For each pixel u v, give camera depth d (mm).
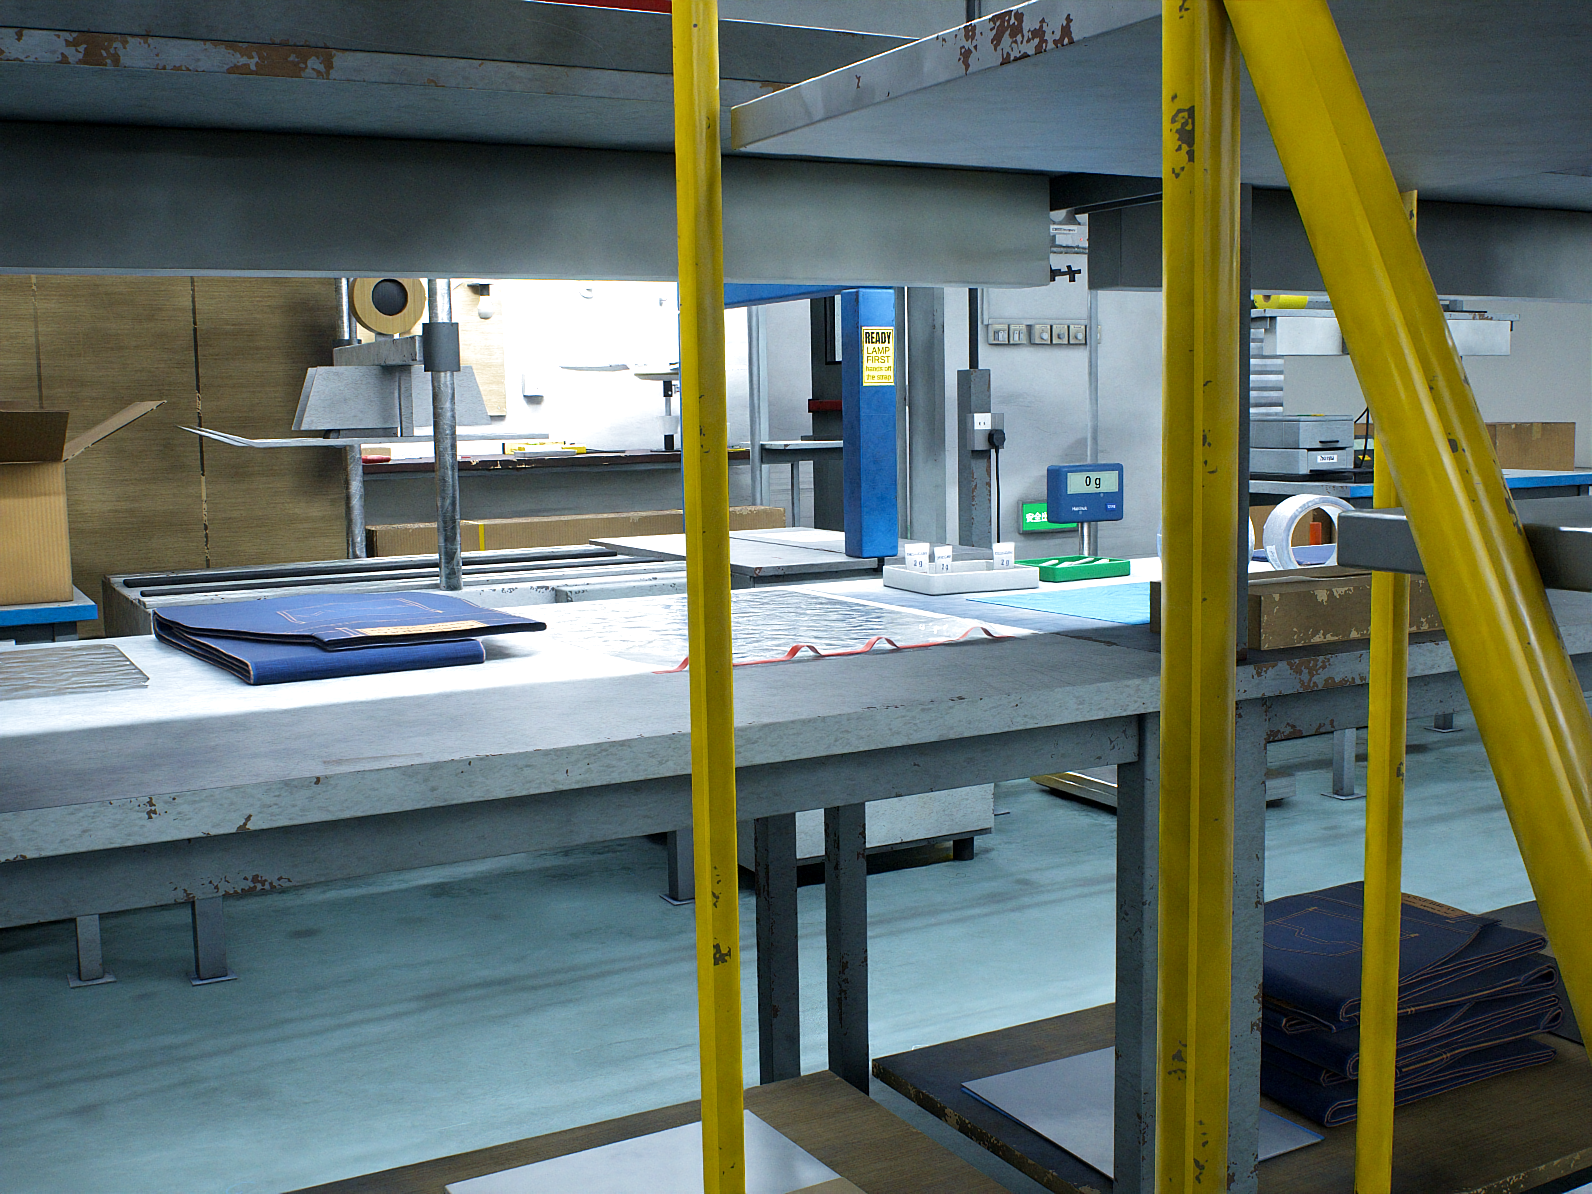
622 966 3125
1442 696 1612
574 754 1149
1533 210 1848
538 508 6742
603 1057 2687
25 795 1023
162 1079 2616
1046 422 7890
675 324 6948
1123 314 8047
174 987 3041
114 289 3762
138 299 3789
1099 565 2134
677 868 3510
